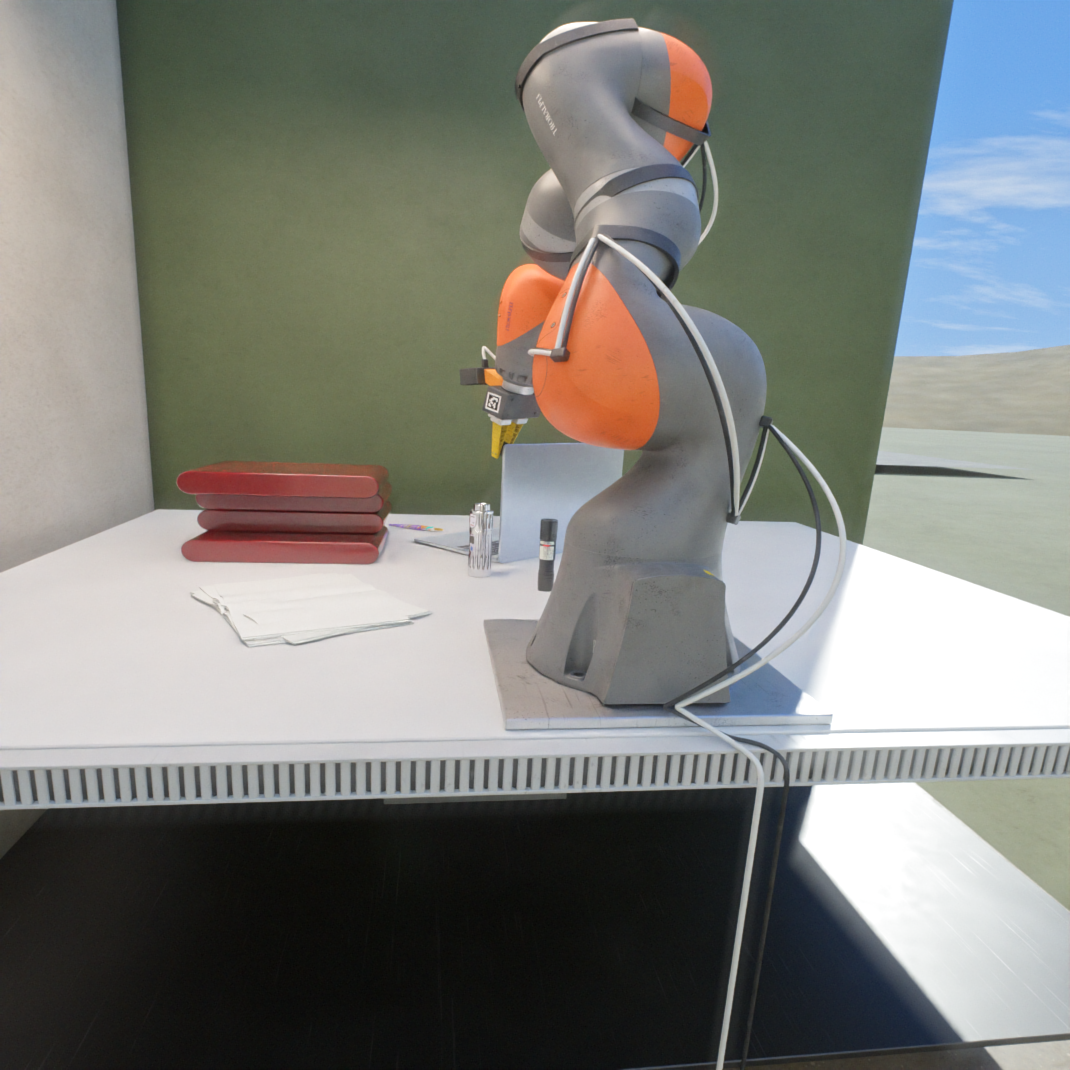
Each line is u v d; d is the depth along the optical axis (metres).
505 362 1.210
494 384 1.293
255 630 0.911
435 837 1.267
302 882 1.137
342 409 1.958
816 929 1.078
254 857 1.193
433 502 2.045
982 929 1.093
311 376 1.929
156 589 1.106
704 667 0.715
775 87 1.867
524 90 0.831
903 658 0.929
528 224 1.009
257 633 0.900
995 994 0.970
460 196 1.857
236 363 1.903
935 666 0.904
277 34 1.730
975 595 1.278
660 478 0.758
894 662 0.912
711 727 0.678
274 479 1.267
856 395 2.090
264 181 1.804
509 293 1.146
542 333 0.742
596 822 1.332
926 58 1.886
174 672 0.787
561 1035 0.880
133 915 1.052
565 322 0.702
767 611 1.121
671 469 0.756
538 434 2.027
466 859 1.210
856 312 2.031
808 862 1.238
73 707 0.693
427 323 1.925
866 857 1.259
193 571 1.224
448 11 1.753
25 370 1.363
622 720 0.692
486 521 1.238
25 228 1.351
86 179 1.569
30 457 1.386
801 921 1.094
